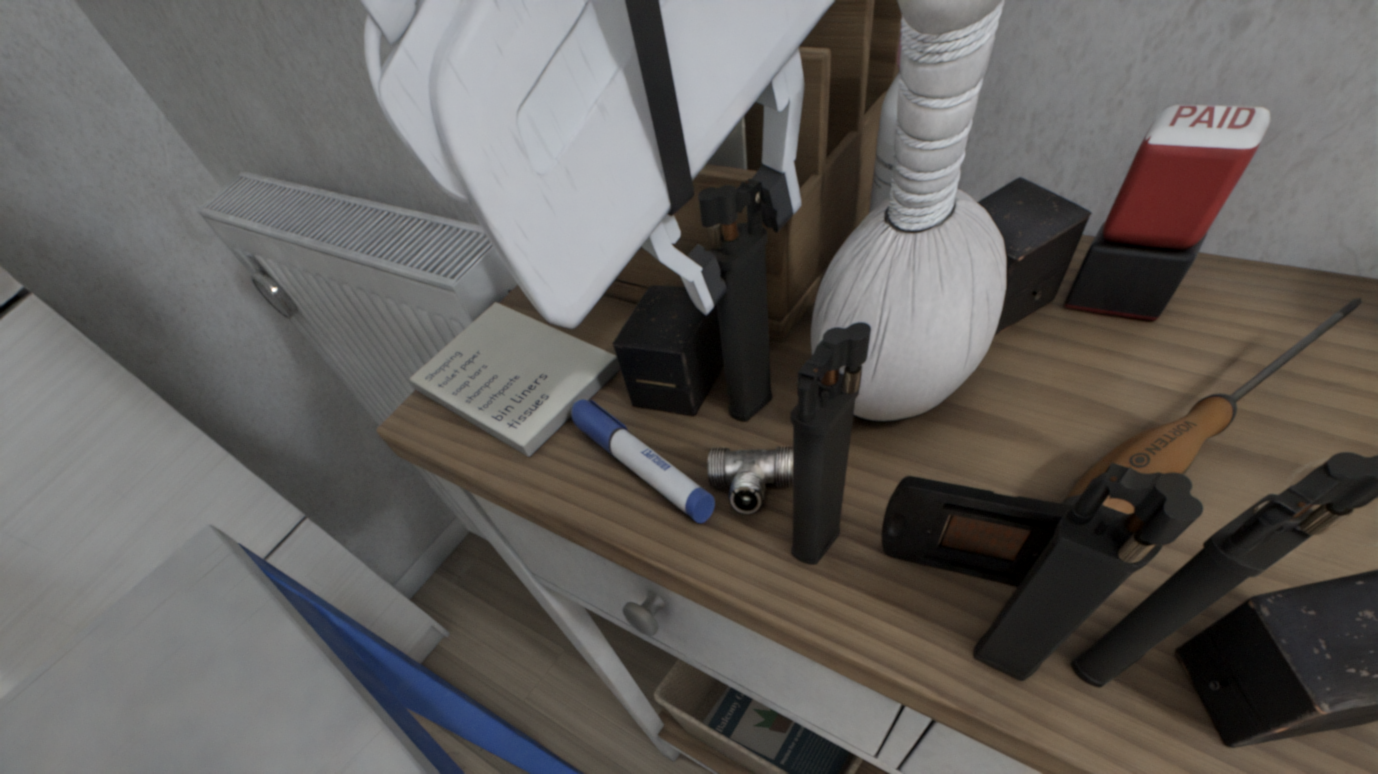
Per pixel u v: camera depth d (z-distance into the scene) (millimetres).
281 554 944
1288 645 171
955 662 231
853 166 288
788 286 295
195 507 816
